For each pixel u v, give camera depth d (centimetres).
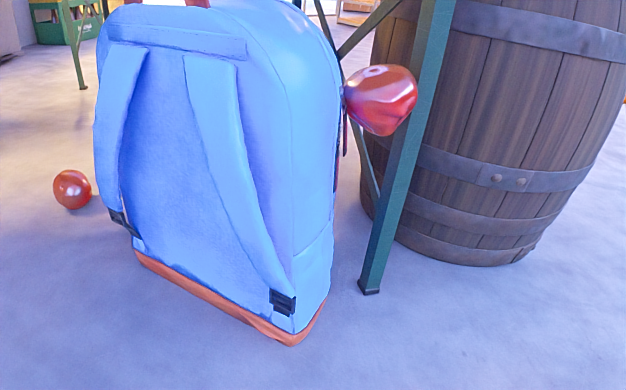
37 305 54.6
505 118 46.9
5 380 43.6
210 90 31.7
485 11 42.4
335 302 58.1
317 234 42.6
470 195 55.6
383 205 50.3
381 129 39.5
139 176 49.1
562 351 50.0
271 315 48.6
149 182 48.5
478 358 49.6
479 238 60.3
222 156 33.0
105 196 50.3
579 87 42.4
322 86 33.6
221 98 31.3
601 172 101.8
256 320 51.7
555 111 44.5
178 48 33.6
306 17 34.8
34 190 82.3
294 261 41.4
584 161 50.6
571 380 45.7
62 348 48.7
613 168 104.9
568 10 38.2
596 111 44.5
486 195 54.5
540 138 46.9
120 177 52.0
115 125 39.9
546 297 59.4
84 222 73.0
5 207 76.2
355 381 46.8
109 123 40.1
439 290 60.8
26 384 43.5
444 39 37.2
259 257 37.4
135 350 49.4
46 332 50.6
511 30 41.6
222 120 31.7
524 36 41.1
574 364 47.9
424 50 37.7
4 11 186.1
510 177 51.0
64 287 58.2
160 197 48.9
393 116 37.5
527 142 47.7
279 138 33.1
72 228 71.2
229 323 54.0
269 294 43.0
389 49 57.0
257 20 30.3
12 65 187.5
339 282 61.8
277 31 30.5
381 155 65.4
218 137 32.5
